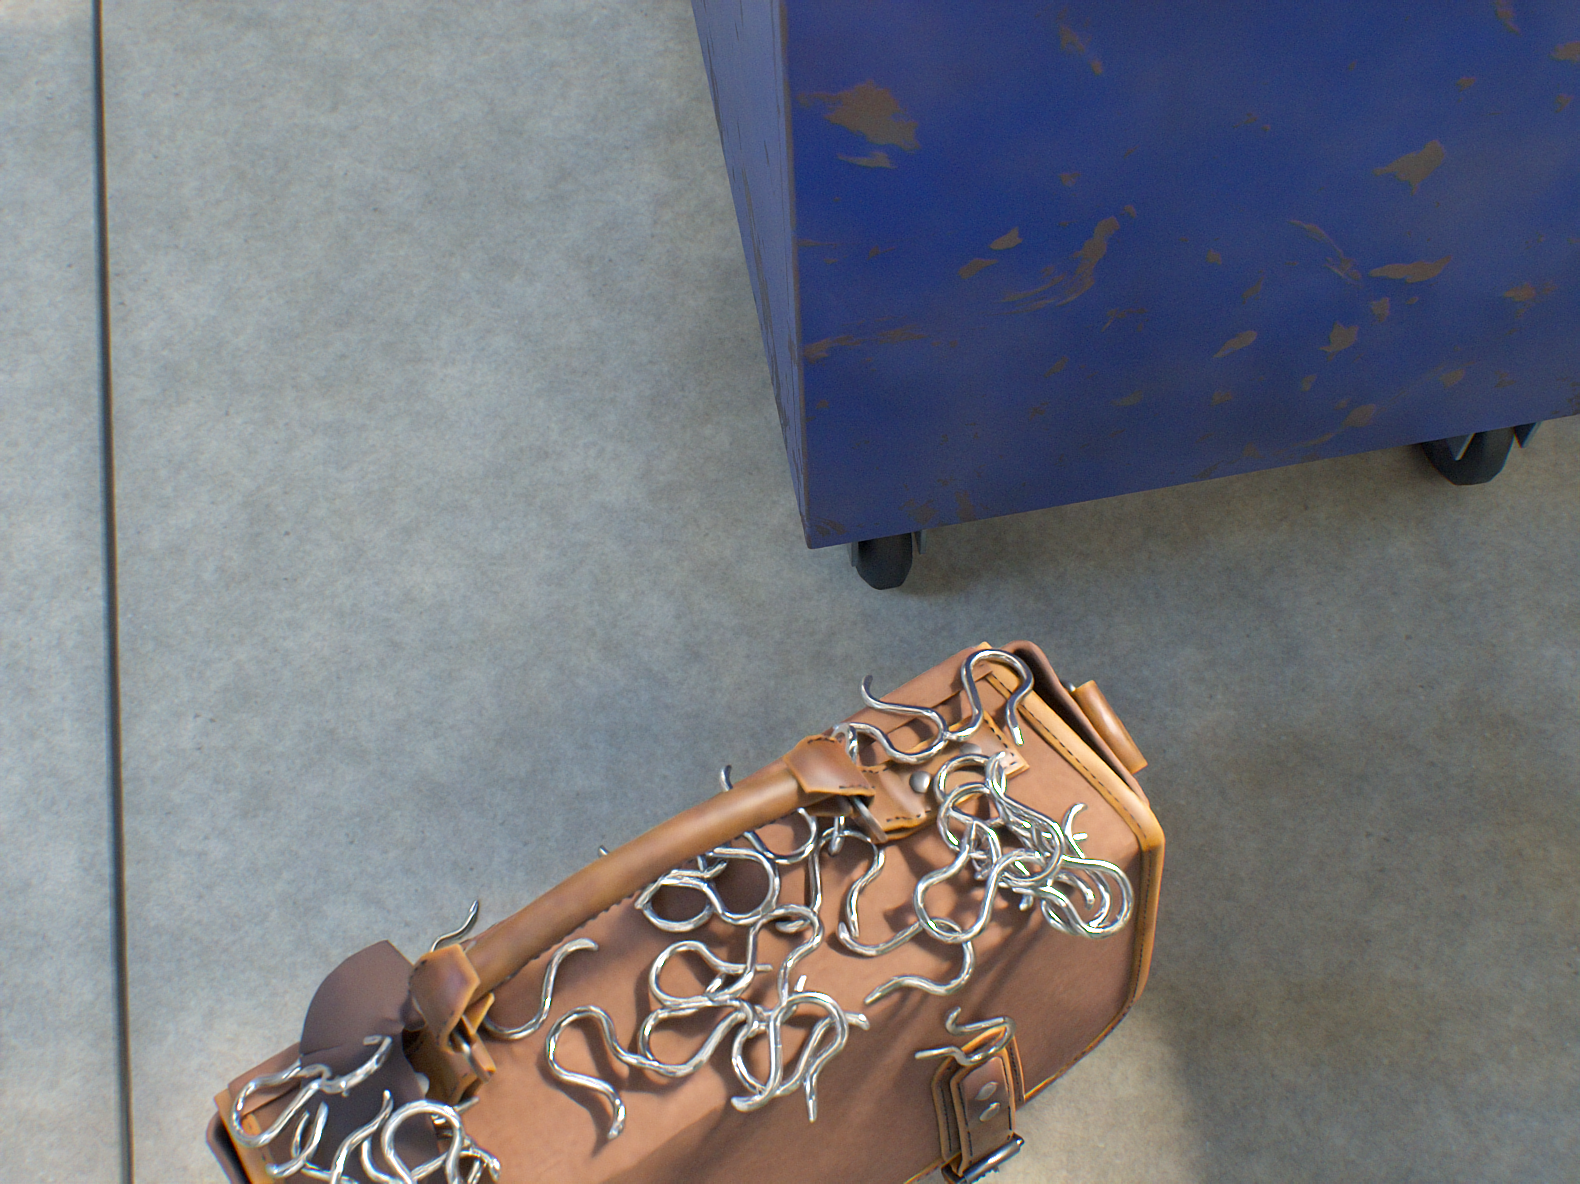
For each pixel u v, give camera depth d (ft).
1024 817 2.457
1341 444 3.419
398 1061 2.363
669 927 2.481
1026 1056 2.793
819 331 2.817
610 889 2.246
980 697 2.646
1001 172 2.563
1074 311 2.890
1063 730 2.611
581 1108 2.384
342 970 2.466
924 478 3.260
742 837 2.558
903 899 2.489
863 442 3.119
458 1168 2.361
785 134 2.431
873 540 3.600
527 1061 2.418
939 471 3.248
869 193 2.553
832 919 2.483
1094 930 2.435
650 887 2.497
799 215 2.568
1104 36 2.362
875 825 2.412
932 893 2.491
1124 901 2.453
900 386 2.989
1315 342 3.093
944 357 2.938
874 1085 2.589
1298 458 3.437
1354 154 2.666
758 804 2.308
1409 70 2.525
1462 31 2.474
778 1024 2.376
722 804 2.297
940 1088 2.681
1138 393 3.136
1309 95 2.534
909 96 2.396
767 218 2.971
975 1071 2.672
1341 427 3.362
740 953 2.471
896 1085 2.620
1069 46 2.367
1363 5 2.396
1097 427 3.211
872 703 2.632
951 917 2.470
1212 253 2.819
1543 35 2.510
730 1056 2.391
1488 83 2.579
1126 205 2.677
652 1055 2.389
